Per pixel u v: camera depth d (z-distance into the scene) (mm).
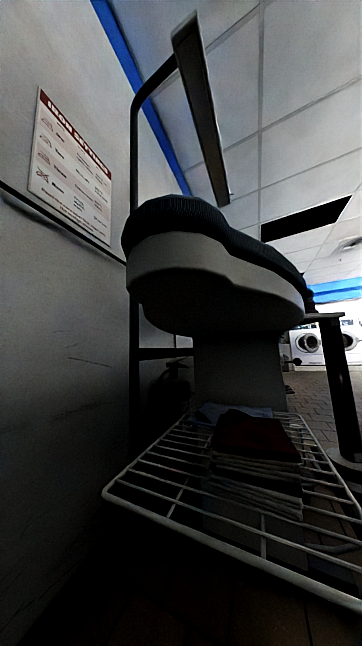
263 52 1111
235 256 182
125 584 537
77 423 548
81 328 594
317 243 3211
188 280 144
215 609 476
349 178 1982
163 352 599
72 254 591
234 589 514
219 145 821
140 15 970
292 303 247
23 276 457
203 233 144
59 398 507
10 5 494
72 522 506
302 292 317
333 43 1090
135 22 990
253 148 1640
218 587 520
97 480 592
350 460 899
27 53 523
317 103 1356
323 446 1221
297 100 1335
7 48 476
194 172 1833
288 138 1575
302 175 1921
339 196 2213
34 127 517
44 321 492
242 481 232
